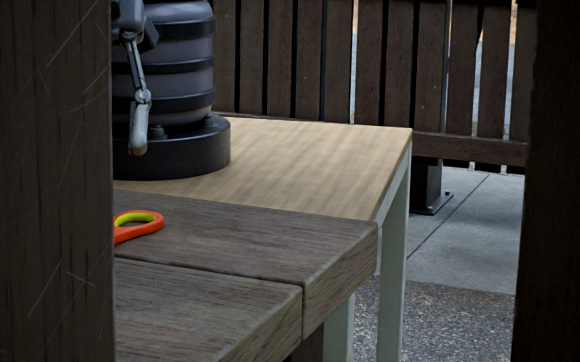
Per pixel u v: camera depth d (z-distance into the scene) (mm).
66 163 199
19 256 188
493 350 2838
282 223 832
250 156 1370
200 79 1276
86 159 205
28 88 185
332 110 3919
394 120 3842
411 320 3029
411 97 3999
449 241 3728
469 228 3882
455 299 3199
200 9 1261
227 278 710
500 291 3258
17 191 186
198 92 1276
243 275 721
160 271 720
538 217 1236
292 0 3883
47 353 200
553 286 1247
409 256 3578
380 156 1386
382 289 1592
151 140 1234
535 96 1208
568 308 1246
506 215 4053
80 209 205
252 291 688
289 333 686
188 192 1198
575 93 1191
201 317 643
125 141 1232
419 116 3806
